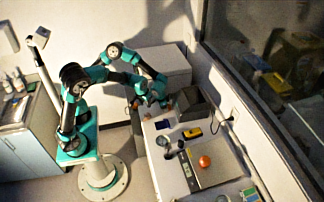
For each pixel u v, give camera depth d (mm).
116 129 2363
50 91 1022
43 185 1793
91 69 784
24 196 1683
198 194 934
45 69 939
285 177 719
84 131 1315
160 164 1070
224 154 1052
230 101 1142
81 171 1891
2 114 1301
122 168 1926
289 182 694
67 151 1029
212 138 1193
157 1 1480
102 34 1553
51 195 1720
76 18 1400
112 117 2249
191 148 1090
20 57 1459
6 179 1647
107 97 2027
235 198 904
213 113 1350
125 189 1804
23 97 1473
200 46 1466
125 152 2121
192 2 1385
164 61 1510
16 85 1484
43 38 797
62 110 855
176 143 1173
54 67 1626
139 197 1744
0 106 1403
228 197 890
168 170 1042
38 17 1297
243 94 1038
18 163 1519
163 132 1238
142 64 1200
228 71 1170
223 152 1062
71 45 1538
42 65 913
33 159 1531
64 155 1168
